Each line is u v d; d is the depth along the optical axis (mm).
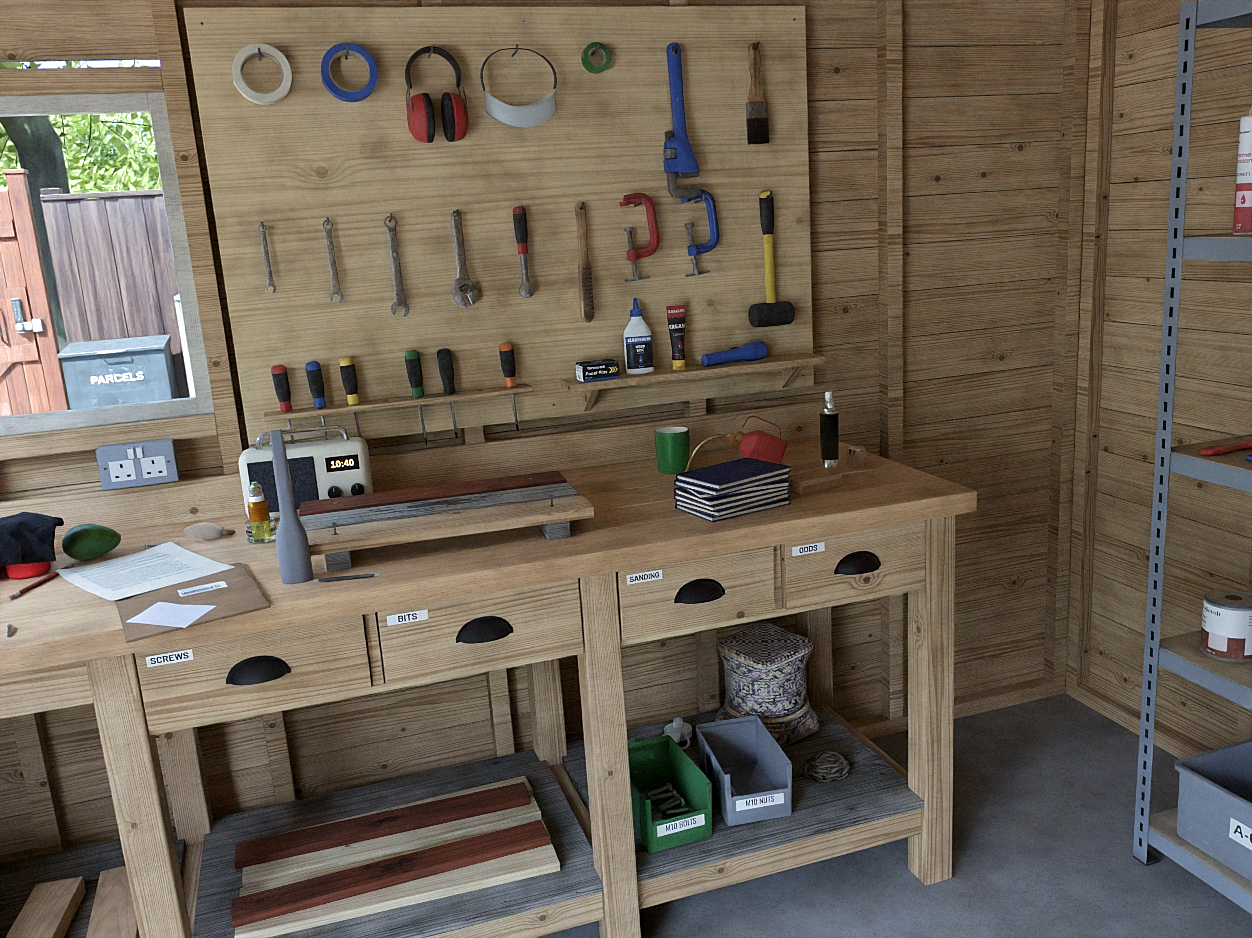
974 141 2748
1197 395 2621
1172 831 2301
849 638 2942
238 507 2287
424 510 2031
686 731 2618
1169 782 2669
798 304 2616
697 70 2416
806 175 2553
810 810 2276
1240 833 2125
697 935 2217
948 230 2778
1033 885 2308
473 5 2293
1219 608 2129
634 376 2432
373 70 2158
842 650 2943
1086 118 2841
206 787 2362
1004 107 2756
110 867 2231
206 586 1803
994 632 3100
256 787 2495
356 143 2218
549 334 2432
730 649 2534
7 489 2198
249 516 2066
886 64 2579
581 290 2400
